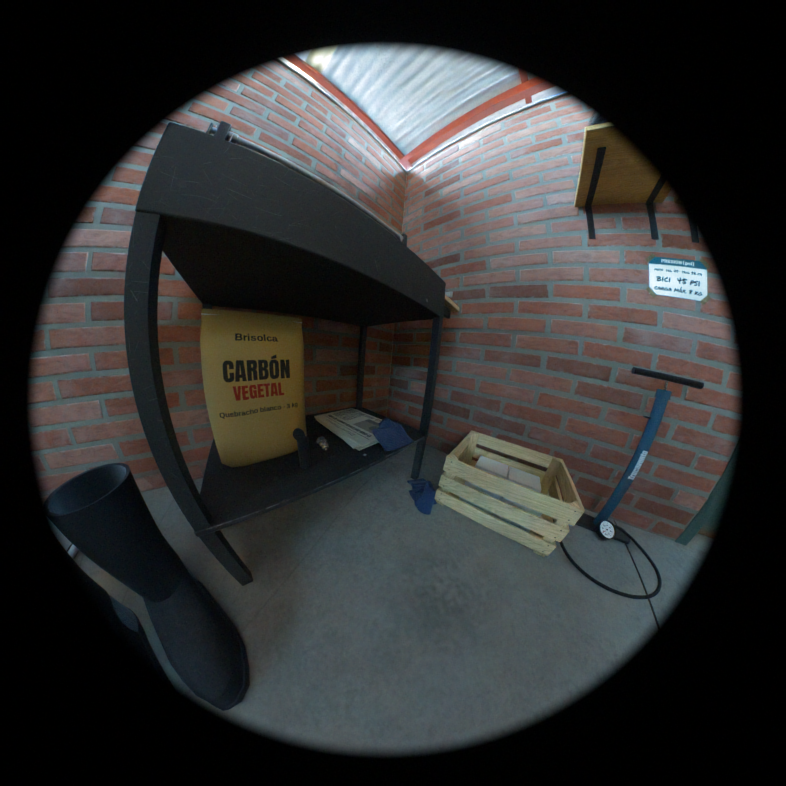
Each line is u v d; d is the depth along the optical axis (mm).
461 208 549
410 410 990
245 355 271
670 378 149
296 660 101
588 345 359
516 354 556
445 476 481
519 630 132
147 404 94
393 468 702
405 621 183
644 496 218
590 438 380
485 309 611
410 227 776
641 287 191
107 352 163
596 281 292
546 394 490
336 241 201
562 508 248
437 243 689
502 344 588
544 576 217
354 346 827
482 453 651
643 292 190
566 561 231
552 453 483
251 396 291
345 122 315
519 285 488
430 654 126
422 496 507
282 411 351
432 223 675
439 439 871
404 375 989
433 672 99
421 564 303
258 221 122
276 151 257
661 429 197
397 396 1053
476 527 400
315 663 103
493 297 575
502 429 629
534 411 529
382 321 633
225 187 80
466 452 677
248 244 141
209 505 184
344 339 774
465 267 627
